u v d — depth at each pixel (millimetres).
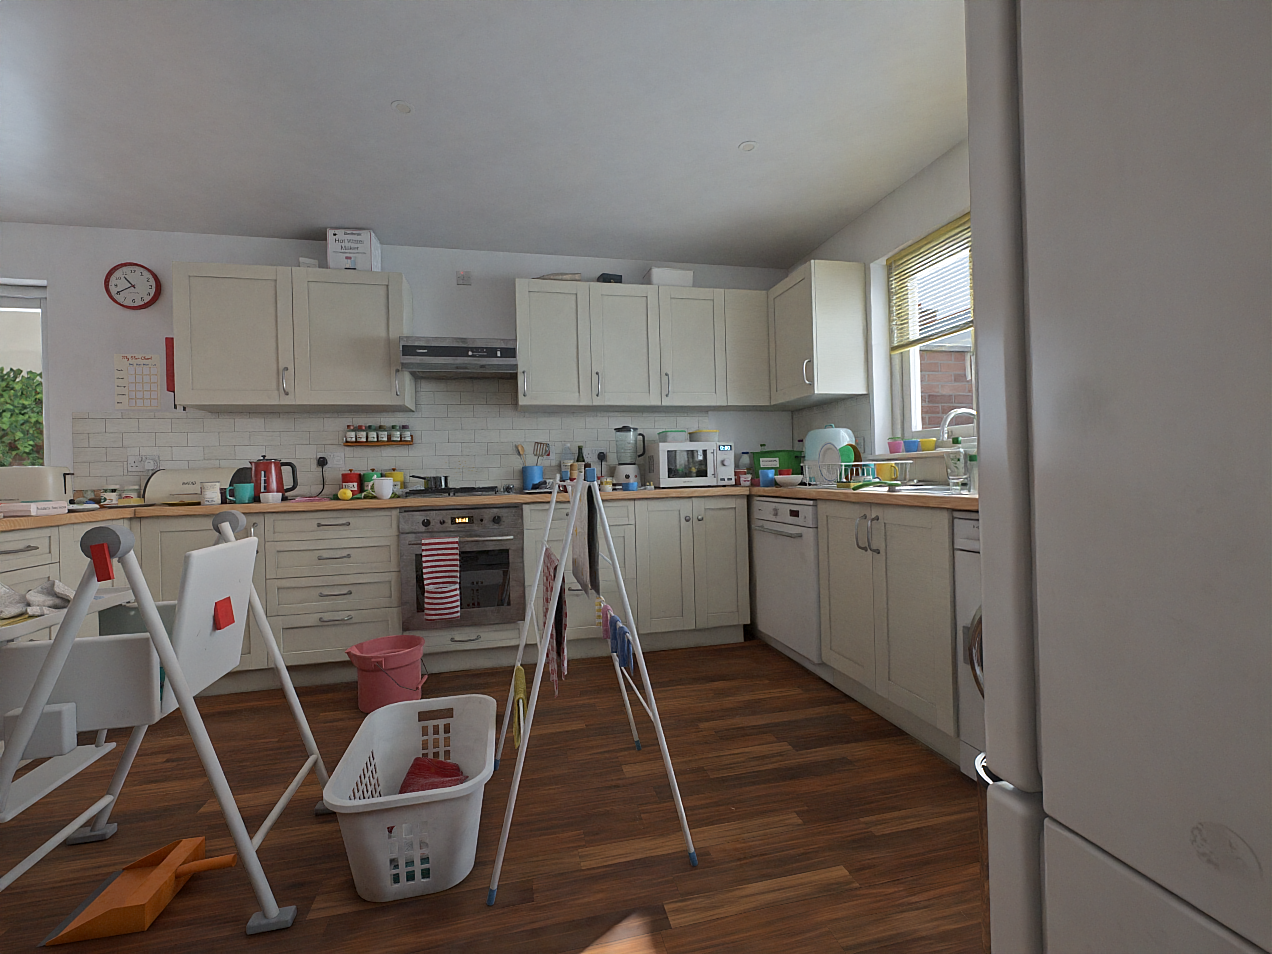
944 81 1999
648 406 3330
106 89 1927
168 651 1189
